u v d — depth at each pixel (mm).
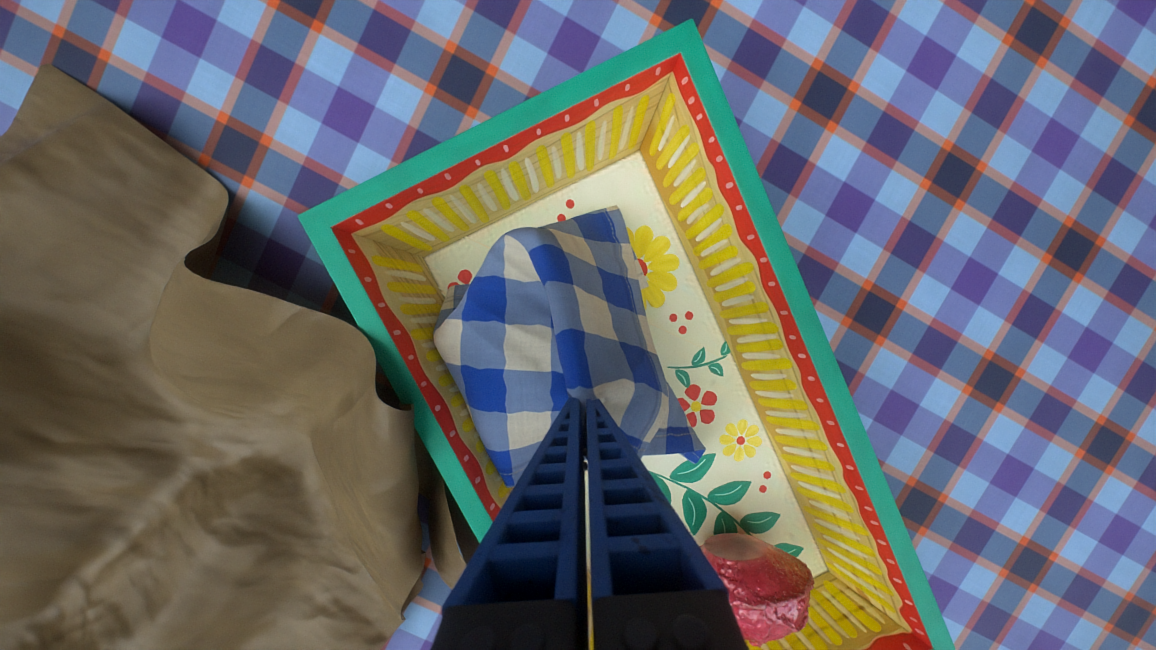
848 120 223
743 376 231
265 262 219
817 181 226
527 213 219
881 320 236
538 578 63
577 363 136
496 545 65
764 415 231
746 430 236
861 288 233
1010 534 253
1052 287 238
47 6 202
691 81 167
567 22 212
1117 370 245
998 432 246
